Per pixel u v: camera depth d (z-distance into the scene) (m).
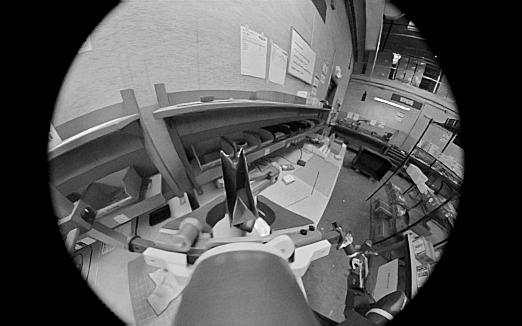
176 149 0.432
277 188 0.699
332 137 1.351
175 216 0.465
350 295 0.157
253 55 0.467
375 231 0.872
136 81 0.219
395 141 2.302
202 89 0.413
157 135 0.370
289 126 1.004
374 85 2.245
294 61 0.673
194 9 0.183
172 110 0.209
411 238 0.345
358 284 0.167
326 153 1.098
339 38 0.972
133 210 0.261
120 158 0.277
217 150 0.636
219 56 0.372
